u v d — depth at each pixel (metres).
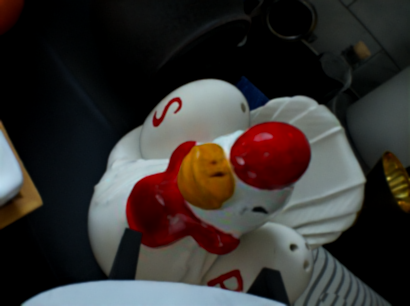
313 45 0.437
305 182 0.175
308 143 0.105
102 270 0.164
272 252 0.135
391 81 0.340
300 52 0.417
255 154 0.097
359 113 0.363
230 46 0.223
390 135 0.331
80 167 0.187
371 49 0.410
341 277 0.244
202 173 0.100
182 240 0.127
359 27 0.394
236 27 0.190
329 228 0.163
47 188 0.171
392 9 0.357
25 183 0.130
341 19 0.396
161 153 0.164
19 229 0.153
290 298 0.135
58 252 0.160
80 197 0.180
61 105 0.196
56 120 0.190
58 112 0.193
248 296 0.051
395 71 0.418
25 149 0.172
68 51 0.215
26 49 0.196
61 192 0.175
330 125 0.165
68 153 0.186
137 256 0.069
